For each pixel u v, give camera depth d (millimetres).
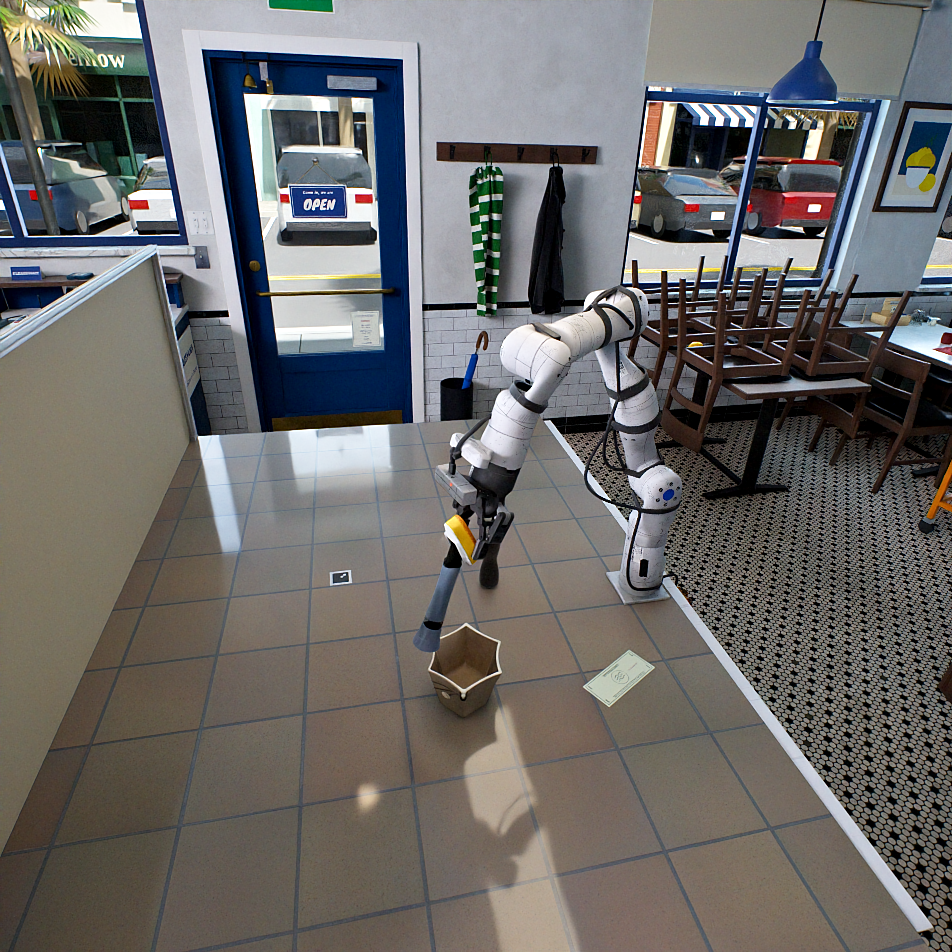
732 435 4271
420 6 2899
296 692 1201
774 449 4091
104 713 1145
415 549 1628
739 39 3260
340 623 1374
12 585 1005
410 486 1919
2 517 992
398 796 1017
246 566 1545
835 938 847
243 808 991
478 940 836
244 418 3657
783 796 1033
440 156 3207
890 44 3446
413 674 1250
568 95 3223
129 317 1649
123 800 997
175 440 1984
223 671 1243
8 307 3079
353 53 2915
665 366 4139
